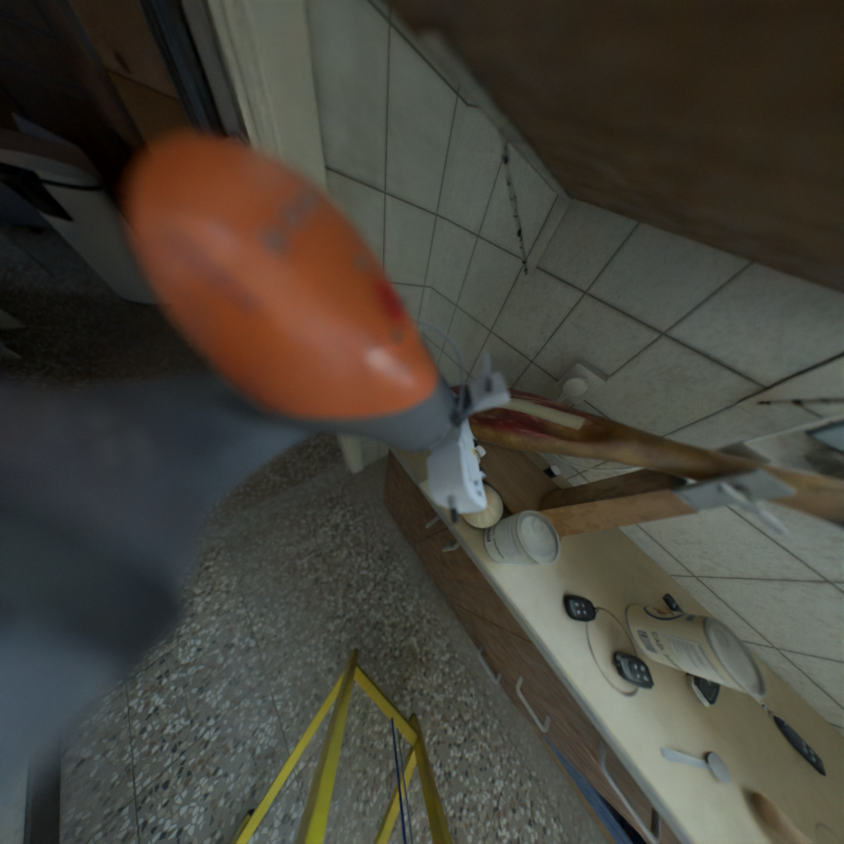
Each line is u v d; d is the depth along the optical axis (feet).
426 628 2.860
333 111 0.893
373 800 1.962
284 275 0.225
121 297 4.844
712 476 0.667
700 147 0.376
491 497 1.046
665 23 0.238
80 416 0.206
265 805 1.603
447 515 1.165
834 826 0.837
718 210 0.534
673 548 1.311
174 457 0.276
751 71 0.242
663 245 0.863
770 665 1.188
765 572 1.044
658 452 0.740
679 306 0.898
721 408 0.929
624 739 0.806
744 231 0.571
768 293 0.739
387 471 2.240
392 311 0.356
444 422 0.578
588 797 2.033
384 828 1.690
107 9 5.262
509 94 0.484
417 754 1.883
